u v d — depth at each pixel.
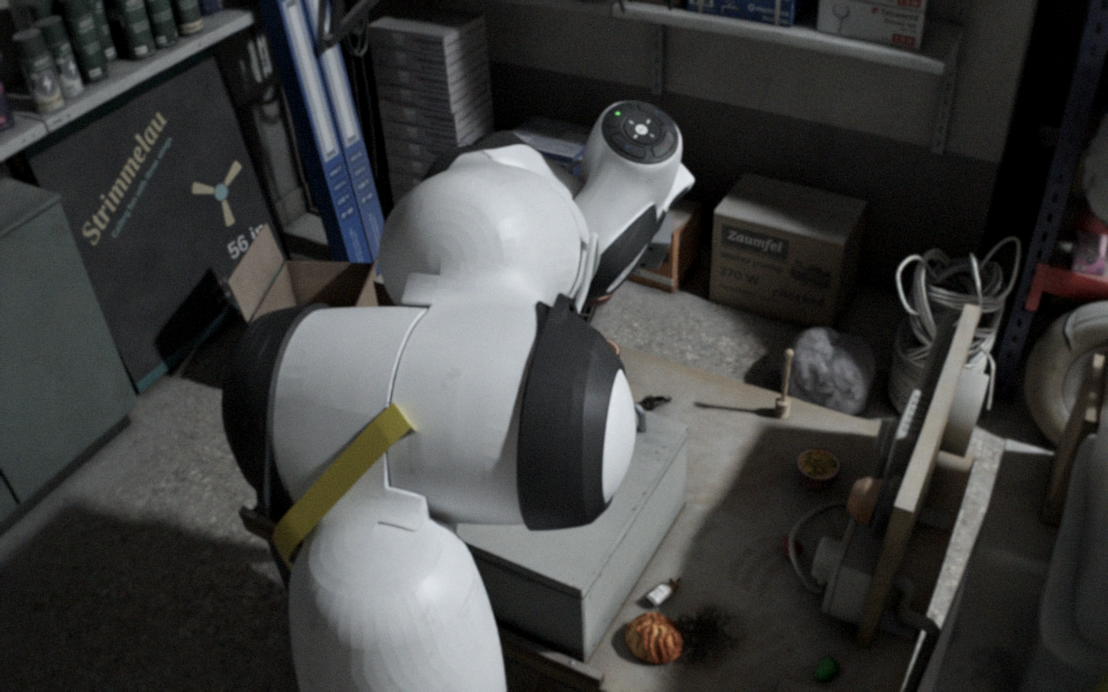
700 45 2.623
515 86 3.019
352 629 0.431
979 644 0.950
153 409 2.516
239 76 2.823
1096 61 1.805
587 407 0.456
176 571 2.086
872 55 2.095
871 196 2.631
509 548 0.975
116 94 2.111
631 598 1.076
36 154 2.162
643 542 1.070
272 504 0.497
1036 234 2.090
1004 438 2.279
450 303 0.509
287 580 1.268
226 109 2.640
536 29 2.854
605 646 1.028
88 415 2.276
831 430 1.265
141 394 2.567
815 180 2.692
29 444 2.134
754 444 1.253
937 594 1.941
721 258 2.656
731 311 2.724
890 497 0.911
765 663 0.999
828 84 2.502
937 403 0.968
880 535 0.922
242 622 1.975
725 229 2.593
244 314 2.325
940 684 0.918
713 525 1.152
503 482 0.462
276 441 0.479
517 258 0.523
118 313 2.442
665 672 0.998
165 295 2.567
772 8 2.186
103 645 1.931
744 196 2.626
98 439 2.385
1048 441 2.261
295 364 0.481
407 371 0.467
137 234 2.456
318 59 2.510
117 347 2.456
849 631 1.022
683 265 2.804
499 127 3.149
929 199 2.545
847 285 2.659
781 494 1.184
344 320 0.495
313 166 2.628
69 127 2.226
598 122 0.830
